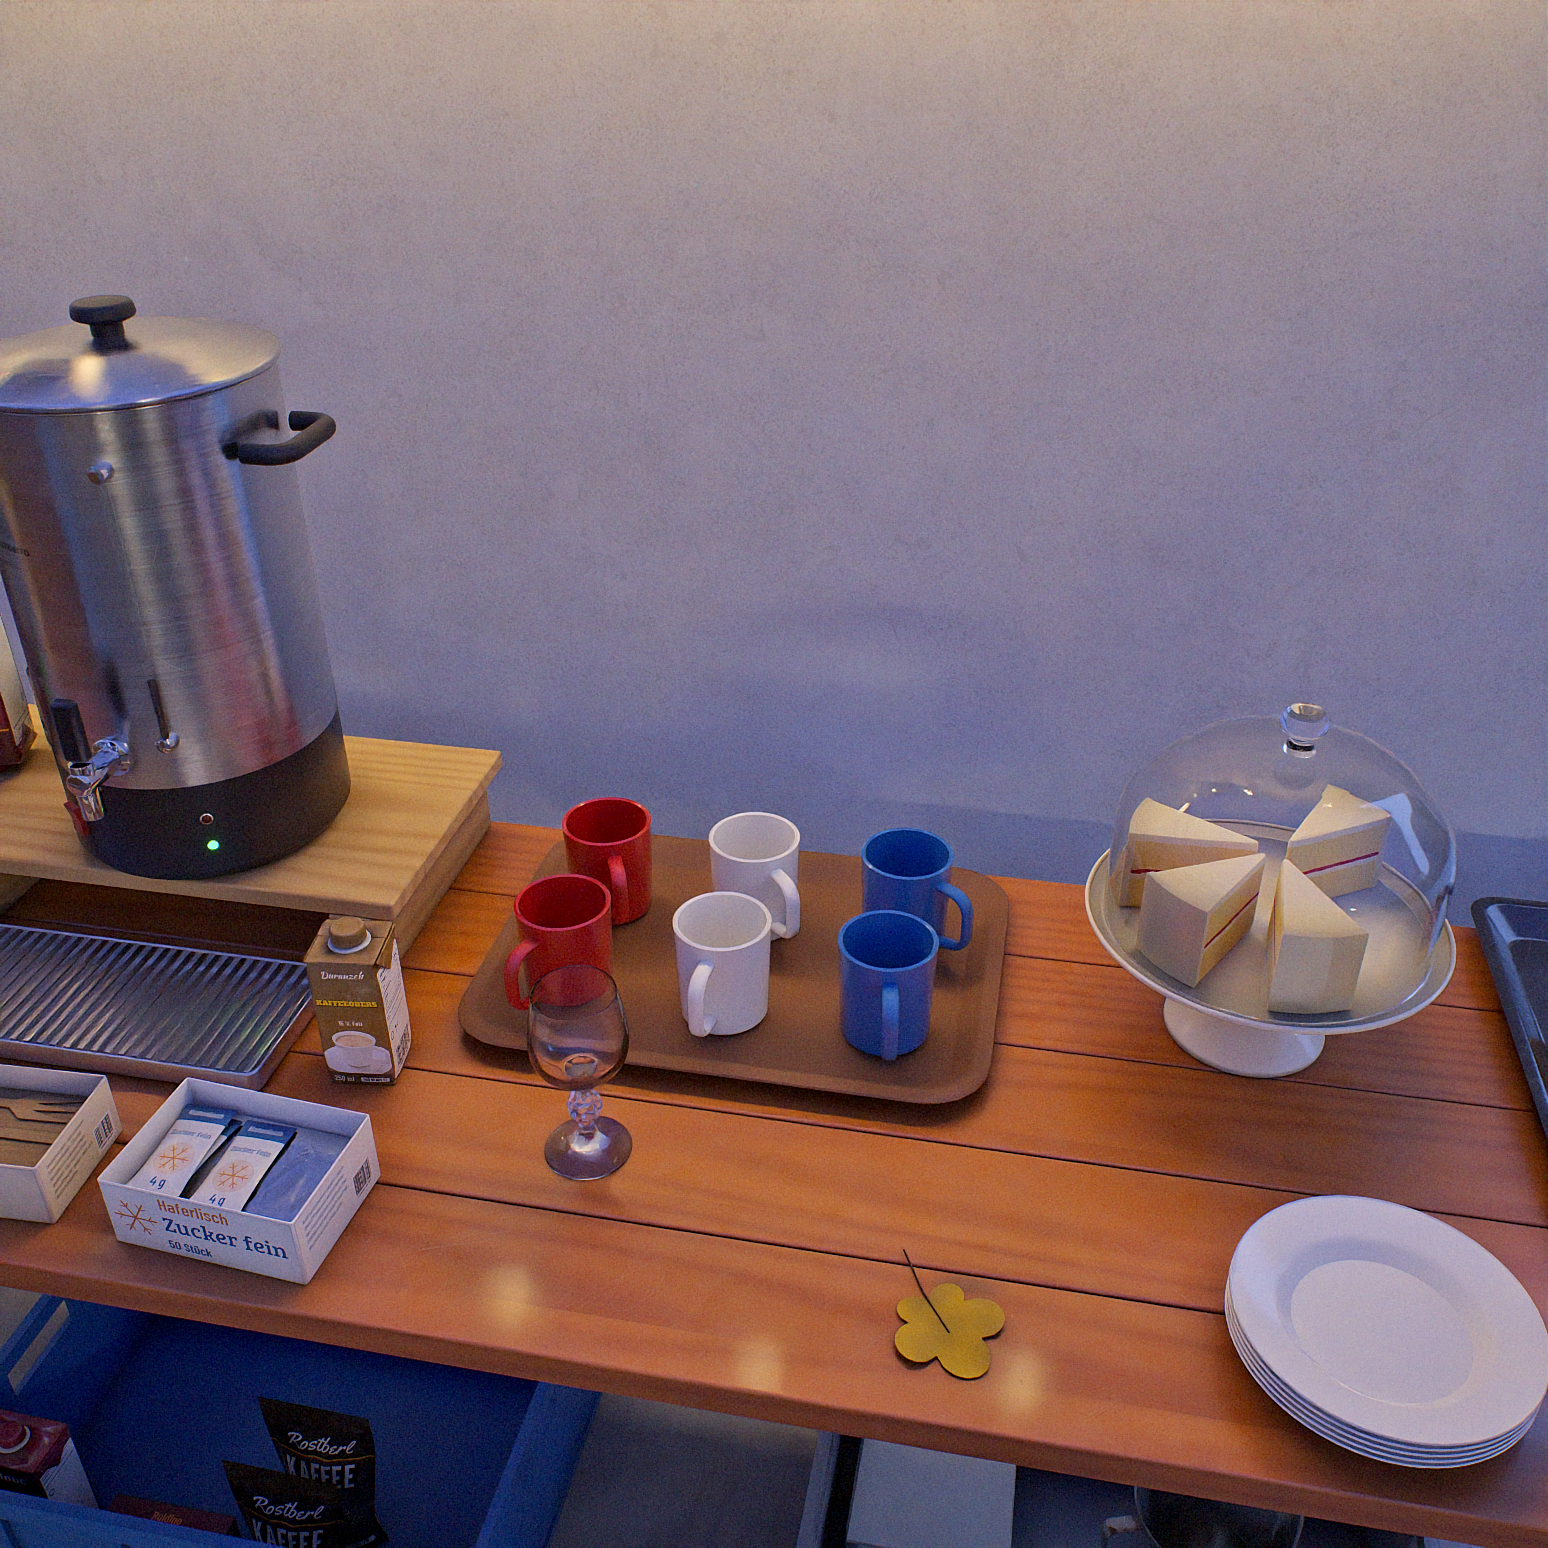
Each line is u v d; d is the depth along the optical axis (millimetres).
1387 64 1217
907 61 1287
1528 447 1350
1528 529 1386
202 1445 1746
